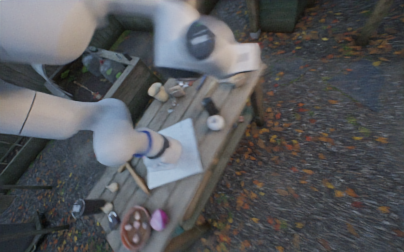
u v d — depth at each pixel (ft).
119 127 1.488
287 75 5.284
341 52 4.916
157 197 2.361
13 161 8.911
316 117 4.408
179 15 0.969
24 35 0.654
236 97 2.556
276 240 3.645
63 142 9.136
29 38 0.666
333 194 3.604
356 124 3.961
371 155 3.618
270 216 3.887
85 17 0.786
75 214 2.341
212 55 0.838
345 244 3.210
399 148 3.480
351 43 4.880
